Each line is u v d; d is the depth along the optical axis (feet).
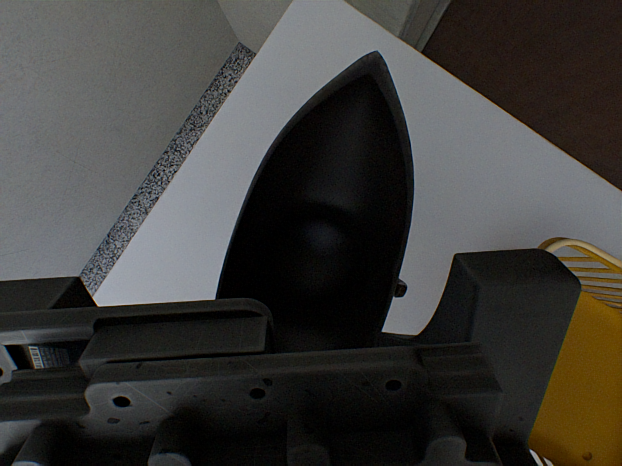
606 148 2.405
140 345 0.213
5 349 0.227
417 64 0.945
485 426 0.212
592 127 2.308
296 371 0.188
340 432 0.211
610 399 0.934
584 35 1.751
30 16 1.753
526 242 0.944
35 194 2.527
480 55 2.386
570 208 0.936
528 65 2.181
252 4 2.500
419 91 0.947
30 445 0.193
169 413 0.200
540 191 0.939
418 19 1.687
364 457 0.201
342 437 0.211
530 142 0.936
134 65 2.575
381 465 0.197
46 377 0.225
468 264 0.256
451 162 0.948
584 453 0.950
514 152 0.939
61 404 0.207
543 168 0.936
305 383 0.192
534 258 0.258
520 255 0.261
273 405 0.199
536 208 0.940
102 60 2.300
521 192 0.941
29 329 0.221
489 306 0.250
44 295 0.252
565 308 0.252
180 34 2.796
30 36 1.813
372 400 0.200
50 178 2.556
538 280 0.242
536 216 0.941
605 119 2.169
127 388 0.191
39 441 0.195
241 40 3.549
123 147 3.075
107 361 0.207
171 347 0.211
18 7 1.682
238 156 0.976
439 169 0.950
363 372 0.189
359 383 0.193
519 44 2.076
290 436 0.193
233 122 0.974
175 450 0.188
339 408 0.202
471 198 0.948
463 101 0.942
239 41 3.634
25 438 0.207
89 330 0.222
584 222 0.935
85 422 0.202
